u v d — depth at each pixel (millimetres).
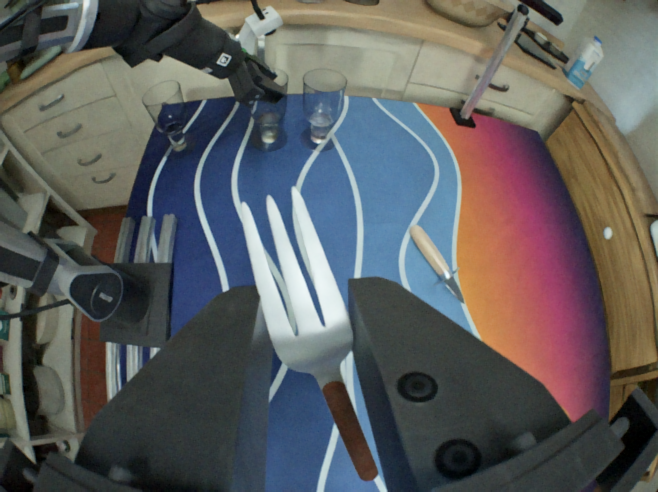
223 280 407
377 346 61
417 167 532
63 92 445
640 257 367
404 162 532
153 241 417
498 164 574
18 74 334
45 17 59
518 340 411
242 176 482
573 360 399
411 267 446
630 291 397
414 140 562
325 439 331
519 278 460
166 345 61
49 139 569
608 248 488
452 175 536
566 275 477
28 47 61
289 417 340
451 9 466
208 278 406
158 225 429
